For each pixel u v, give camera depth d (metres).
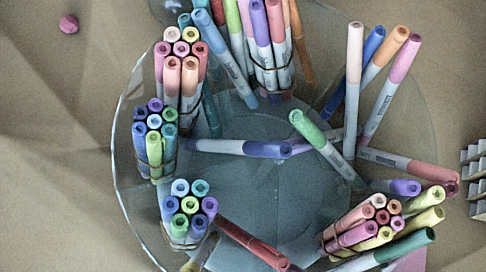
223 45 0.486
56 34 0.629
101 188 0.594
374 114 0.548
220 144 0.515
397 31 0.447
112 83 0.622
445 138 0.648
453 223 0.624
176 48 0.424
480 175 0.605
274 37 0.483
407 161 0.492
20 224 0.576
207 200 0.400
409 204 0.456
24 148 0.595
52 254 0.573
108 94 0.619
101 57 0.628
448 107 0.658
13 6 0.632
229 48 0.540
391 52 0.472
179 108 0.541
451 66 0.671
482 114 0.660
